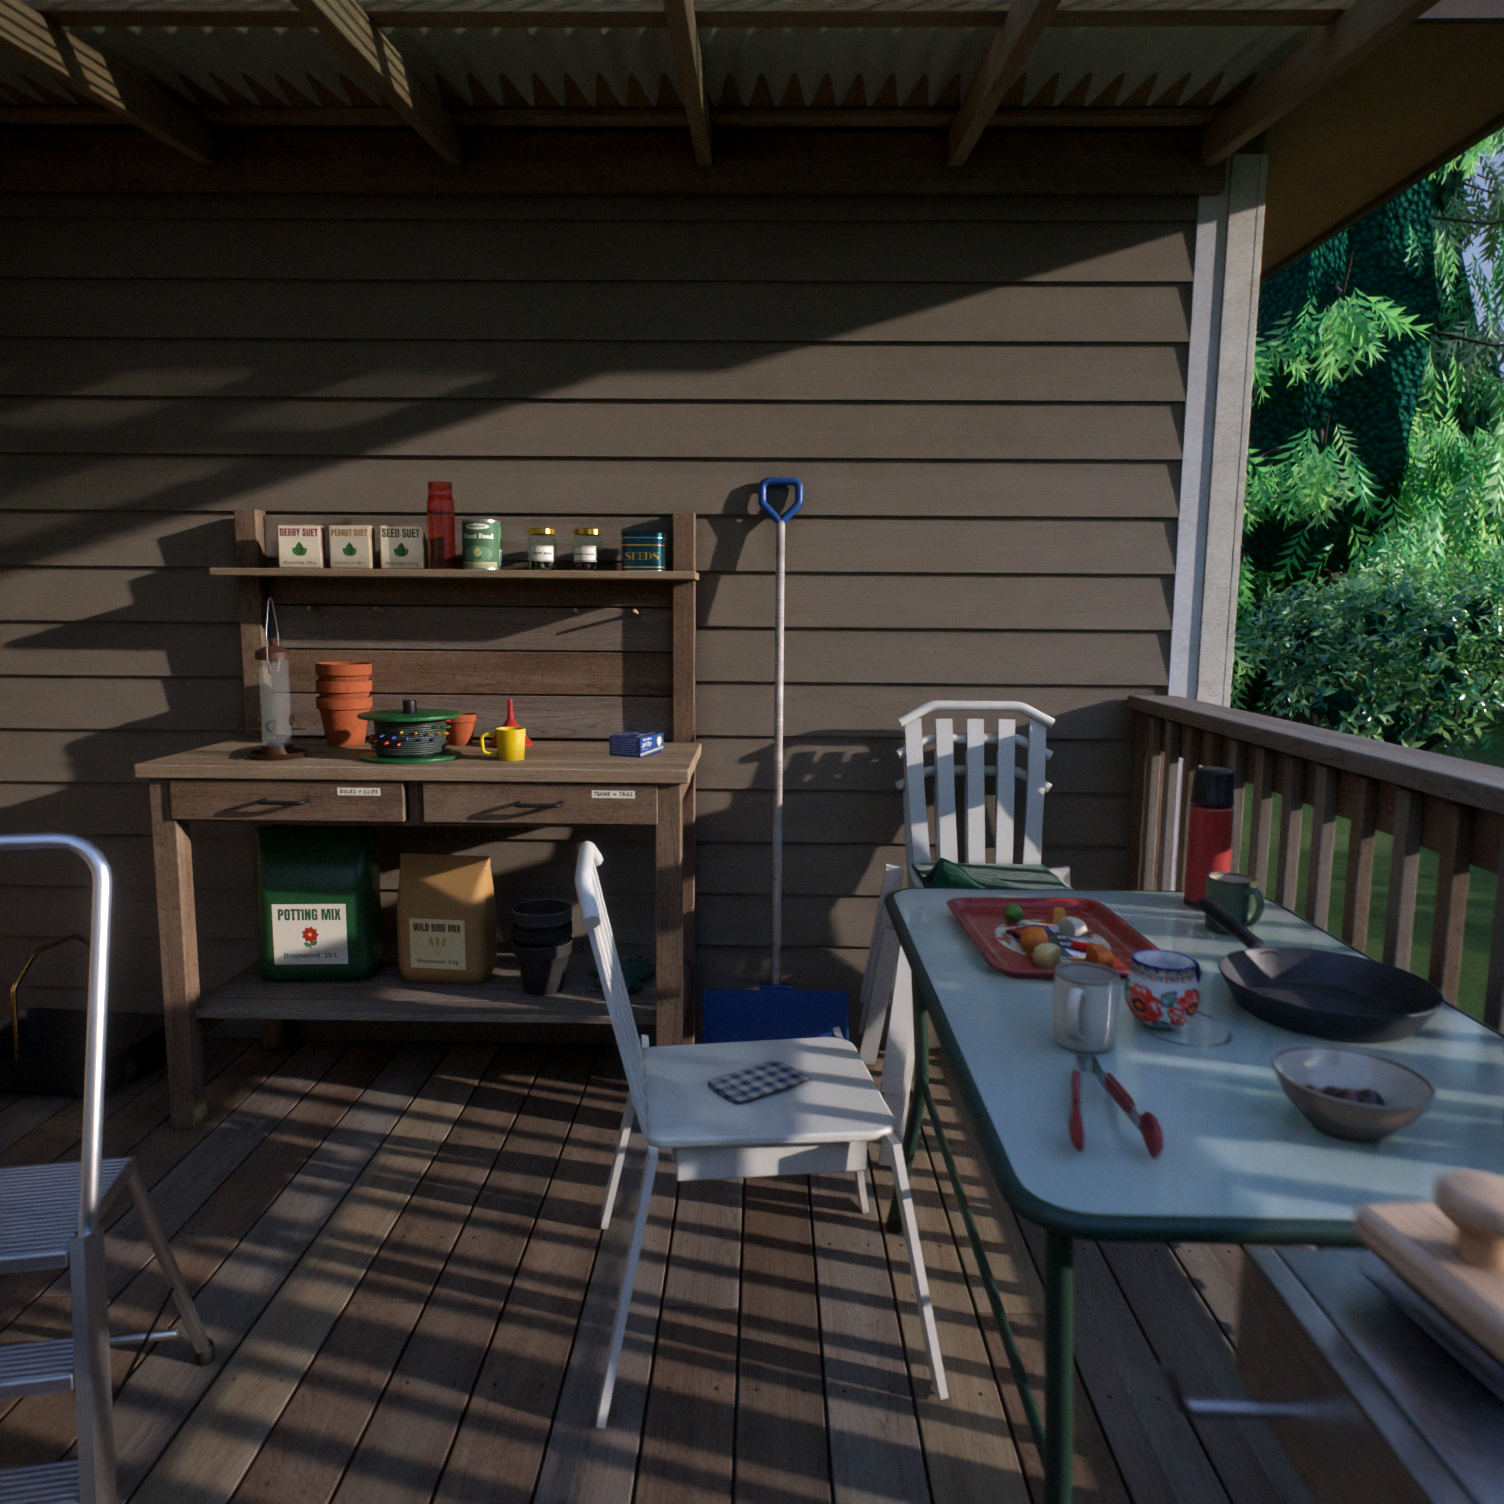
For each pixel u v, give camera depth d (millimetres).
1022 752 2998
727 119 2679
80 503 2946
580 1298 1982
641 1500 1539
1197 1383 1780
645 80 2492
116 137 2780
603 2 2086
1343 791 1946
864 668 2969
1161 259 2815
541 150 2765
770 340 2856
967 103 2482
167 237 2856
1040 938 1738
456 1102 2752
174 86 2557
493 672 2960
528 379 2883
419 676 2965
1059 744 2995
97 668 3006
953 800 2856
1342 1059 1224
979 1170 2441
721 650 2973
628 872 3060
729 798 3031
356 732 2806
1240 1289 665
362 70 2149
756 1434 1662
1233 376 2838
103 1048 1479
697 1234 2185
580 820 2474
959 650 2962
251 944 3115
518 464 2920
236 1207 2271
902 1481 1576
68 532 2963
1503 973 1487
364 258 2850
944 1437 1659
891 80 2518
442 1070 2939
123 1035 3018
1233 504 2882
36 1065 2717
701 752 3014
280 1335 1877
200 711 3020
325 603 2944
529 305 2861
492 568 2800
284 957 2763
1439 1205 578
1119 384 2857
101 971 1487
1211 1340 1884
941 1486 1568
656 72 2473
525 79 2509
